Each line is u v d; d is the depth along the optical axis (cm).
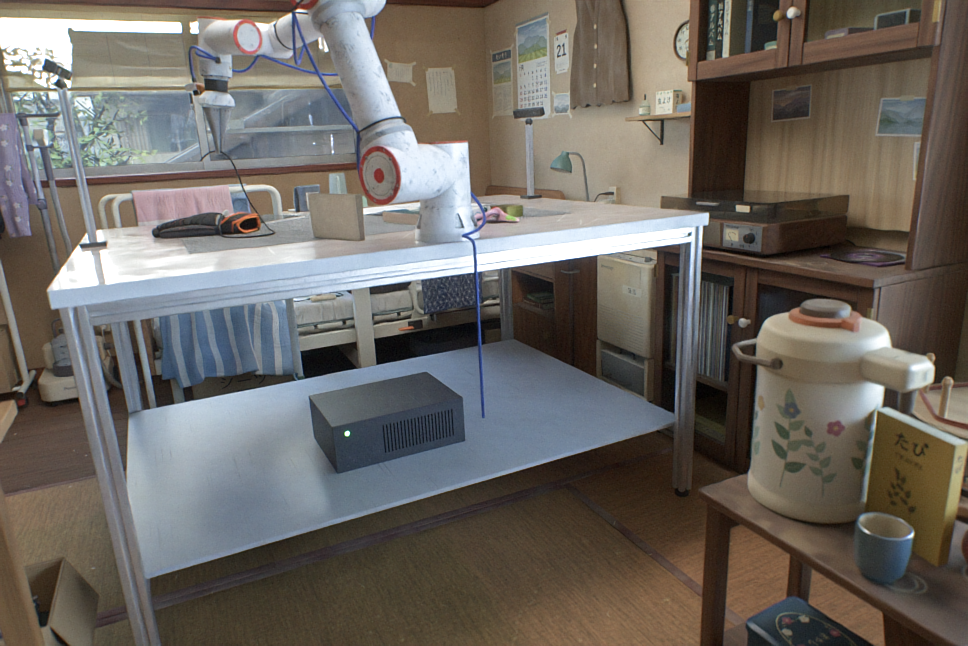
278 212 241.4
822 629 113.2
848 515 100.3
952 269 165.3
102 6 311.3
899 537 88.6
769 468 104.2
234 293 127.7
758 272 185.8
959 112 153.6
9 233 286.8
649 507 193.1
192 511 158.2
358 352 297.1
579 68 304.6
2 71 302.2
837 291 164.2
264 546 183.4
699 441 218.9
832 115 197.1
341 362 339.8
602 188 311.9
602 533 181.5
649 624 146.8
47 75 309.7
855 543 88.5
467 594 159.6
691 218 173.3
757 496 107.5
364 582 165.9
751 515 104.3
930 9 144.7
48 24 304.5
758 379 105.5
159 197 223.1
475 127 403.3
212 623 154.1
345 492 163.4
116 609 160.3
